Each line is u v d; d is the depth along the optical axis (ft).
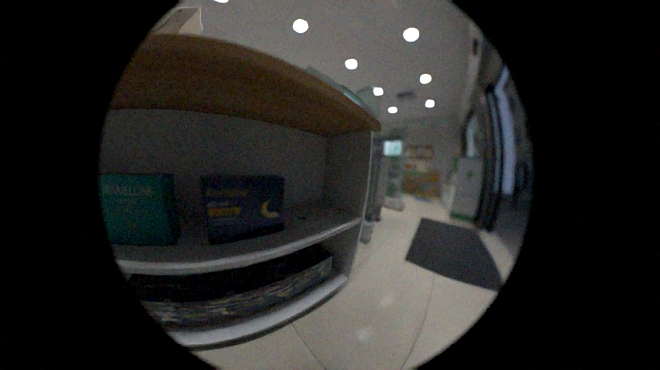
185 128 0.847
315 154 1.993
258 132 1.391
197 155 0.975
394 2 1.558
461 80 3.699
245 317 0.738
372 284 1.630
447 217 4.198
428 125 10.378
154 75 0.243
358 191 1.559
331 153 2.008
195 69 0.370
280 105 0.972
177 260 0.386
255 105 0.949
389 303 1.161
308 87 0.698
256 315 0.808
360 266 2.152
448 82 4.527
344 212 1.701
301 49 5.158
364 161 1.495
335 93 0.832
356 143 1.597
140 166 0.535
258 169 1.446
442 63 3.467
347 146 1.729
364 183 1.488
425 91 6.525
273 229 1.011
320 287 1.391
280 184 1.029
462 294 0.696
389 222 4.380
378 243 2.994
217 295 0.625
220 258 0.563
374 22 2.866
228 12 2.037
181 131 0.823
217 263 0.514
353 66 6.220
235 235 0.780
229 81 0.562
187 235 0.640
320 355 0.511
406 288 1.366
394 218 4.763
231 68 0.453
